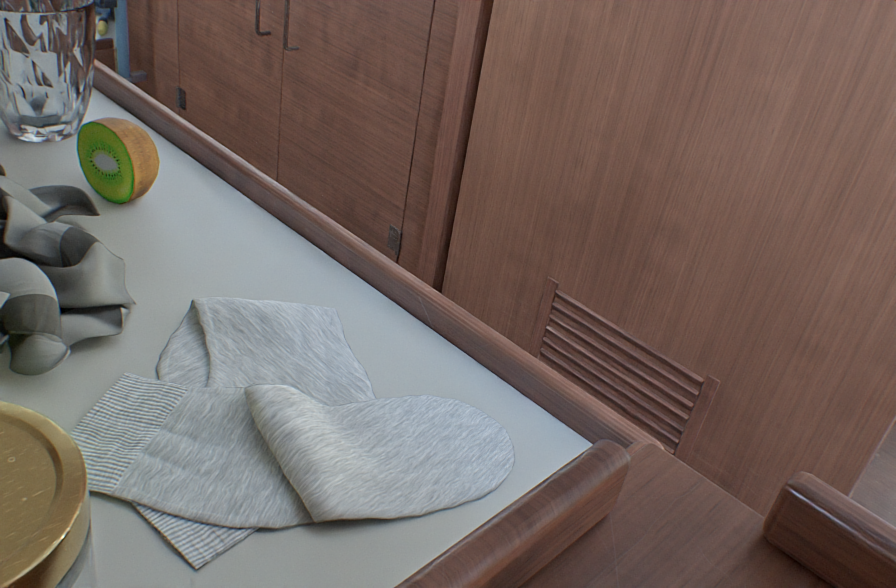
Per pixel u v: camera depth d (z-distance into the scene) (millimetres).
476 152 1554
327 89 1897
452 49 1542
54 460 248
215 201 601
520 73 1429
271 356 465
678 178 1289
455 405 460
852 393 1207
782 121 1154
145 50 2387
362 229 1969
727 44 1172
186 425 414
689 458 1441
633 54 1275
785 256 1211
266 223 587
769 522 288
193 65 2241
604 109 1339
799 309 1222
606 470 270
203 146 636
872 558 265
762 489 1361
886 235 1108
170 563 355
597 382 1529
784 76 1133
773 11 1116
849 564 271
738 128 1199
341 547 375
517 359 479
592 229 1429
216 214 587
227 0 2049
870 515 270
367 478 397
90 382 434
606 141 1356
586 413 454
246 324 476
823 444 1263
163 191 601
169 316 488
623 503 297
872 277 1137
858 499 1739
